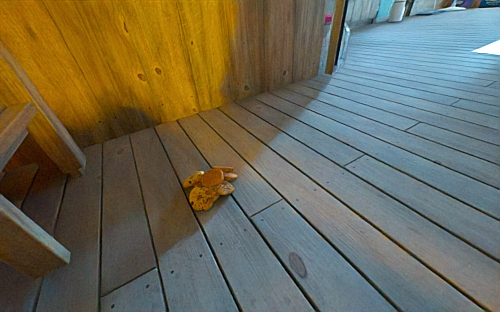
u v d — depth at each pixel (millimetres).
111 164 733
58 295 389
